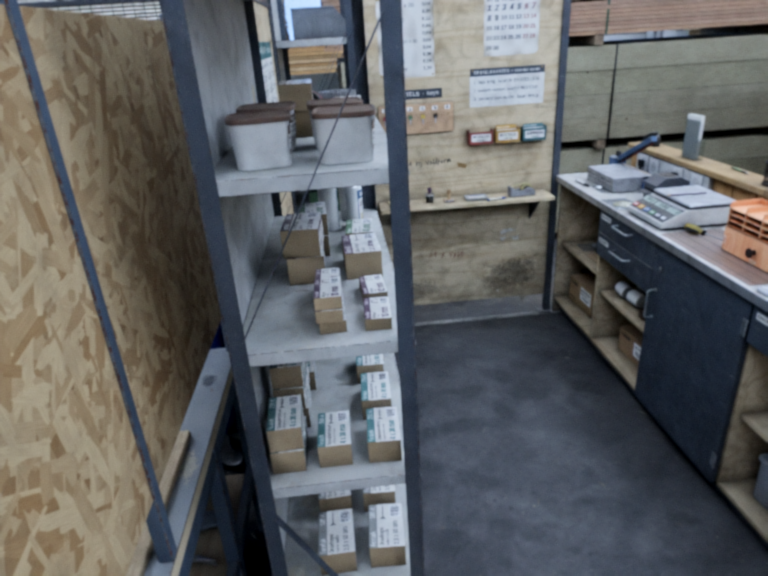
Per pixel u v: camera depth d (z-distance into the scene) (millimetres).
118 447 908
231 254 1151
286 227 1351
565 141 4517
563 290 3640
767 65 4434
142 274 1085
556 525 2115
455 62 3042
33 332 696
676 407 2320
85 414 809
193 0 1019
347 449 1262
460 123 3177
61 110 821
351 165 999
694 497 2199
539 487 2293
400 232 1007
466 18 2959
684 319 2208
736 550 1972
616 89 4391
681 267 2196
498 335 3445
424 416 2760
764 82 4486
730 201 2339
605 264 2962
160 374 1133
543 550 2018
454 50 3017
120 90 1058
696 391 2172
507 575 1934
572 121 4457
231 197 1206
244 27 1634
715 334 2027
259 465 1188
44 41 789
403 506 1603
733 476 2119
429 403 2855
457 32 2982
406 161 957
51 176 775
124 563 891
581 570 1935
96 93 949
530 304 3803
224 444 2411
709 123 4576
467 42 3007
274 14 2670
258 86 1765
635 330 2919
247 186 954
